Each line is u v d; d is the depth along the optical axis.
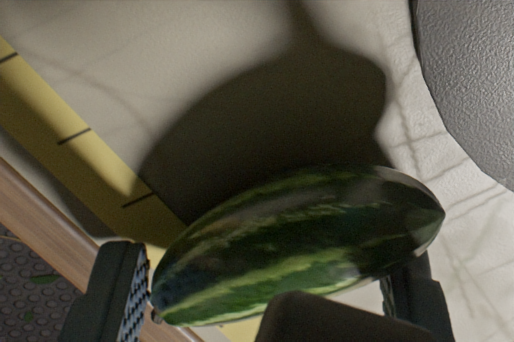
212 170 0.218
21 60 0.191
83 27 0.189
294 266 0.194
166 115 0.206
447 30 0.198
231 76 0.203
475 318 0.267
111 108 0.203
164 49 0.196
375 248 0.194
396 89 0.213
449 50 0.201
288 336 0.094
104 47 0.193
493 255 0.252
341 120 0.215
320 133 0.217
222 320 0.207
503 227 0.246
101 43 0.192
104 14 0.188
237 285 0.199
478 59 0.204
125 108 0.203
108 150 0.209
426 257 0.216
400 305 0.199
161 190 0.219
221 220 0.204
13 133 0.202
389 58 0.207
